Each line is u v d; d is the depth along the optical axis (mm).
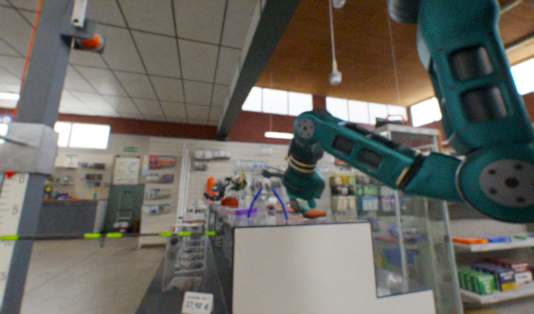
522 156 245
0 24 2845
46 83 408
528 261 1679
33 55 411
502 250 1738
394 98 8872
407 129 1443
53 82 416
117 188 6035
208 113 6026
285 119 7873
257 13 2463
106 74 4046
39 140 384
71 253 3906
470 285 1372
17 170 368
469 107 290
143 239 4414
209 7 2570
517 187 242
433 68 352
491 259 1590
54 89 420
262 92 7848
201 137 6927
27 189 372
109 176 6009
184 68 3839
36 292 2391
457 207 1690
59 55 429
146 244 4462
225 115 5202
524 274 1510
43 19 427
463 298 1375
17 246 355
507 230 1795
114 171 6077
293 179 464
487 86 280
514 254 1766
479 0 289
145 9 2602
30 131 383
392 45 5674
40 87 404
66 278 2780
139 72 3974
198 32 2973
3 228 353
